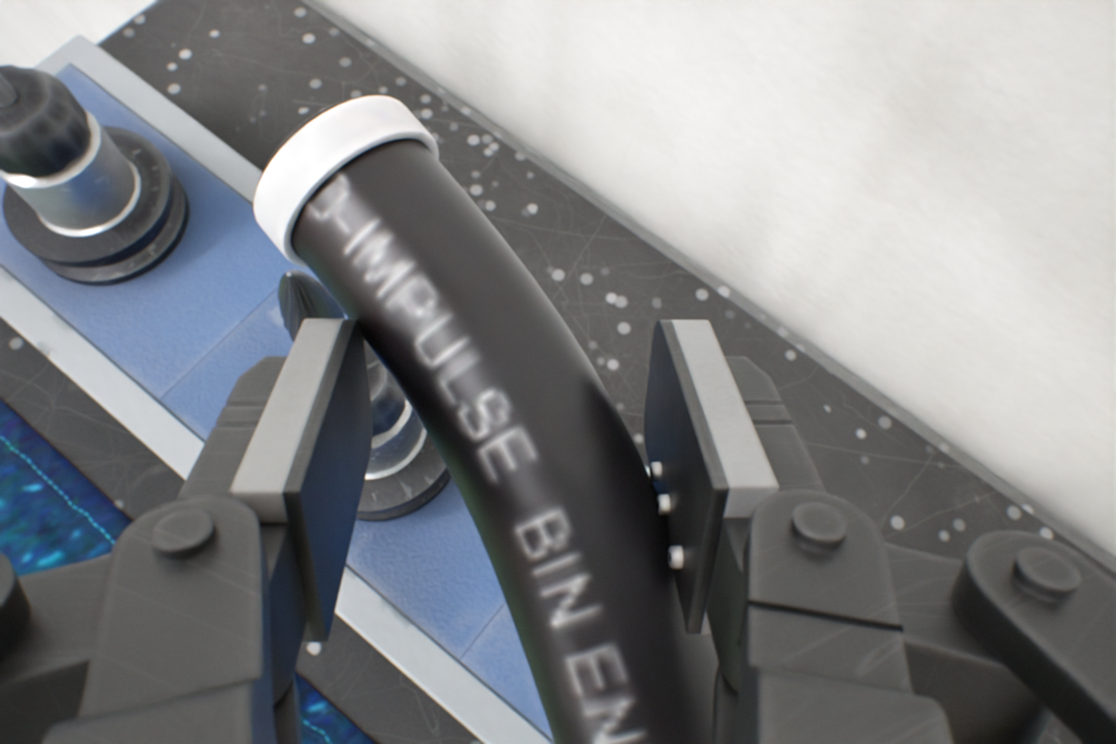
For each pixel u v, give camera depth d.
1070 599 0.067
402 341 0.102
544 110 0.325
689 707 0.093
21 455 0.283
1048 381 0.256
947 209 0.230
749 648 0.062
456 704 0.218
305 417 0.086
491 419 0.098
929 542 0.292
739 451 0.084
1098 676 0.061
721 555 0.082
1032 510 0.303
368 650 0.268
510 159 0.341
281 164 0.103
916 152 0.222
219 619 0.062
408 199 0.104
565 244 0.328
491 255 0.105
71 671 0.064
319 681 0.263
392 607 0.226
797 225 0.278
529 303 0.104
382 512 0.223
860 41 0.207
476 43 0.320
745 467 0.082
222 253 0.262
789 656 0.061
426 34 0.339
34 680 0.063
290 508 0.077
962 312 0.258
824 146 0.242
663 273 0.326
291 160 0.103
